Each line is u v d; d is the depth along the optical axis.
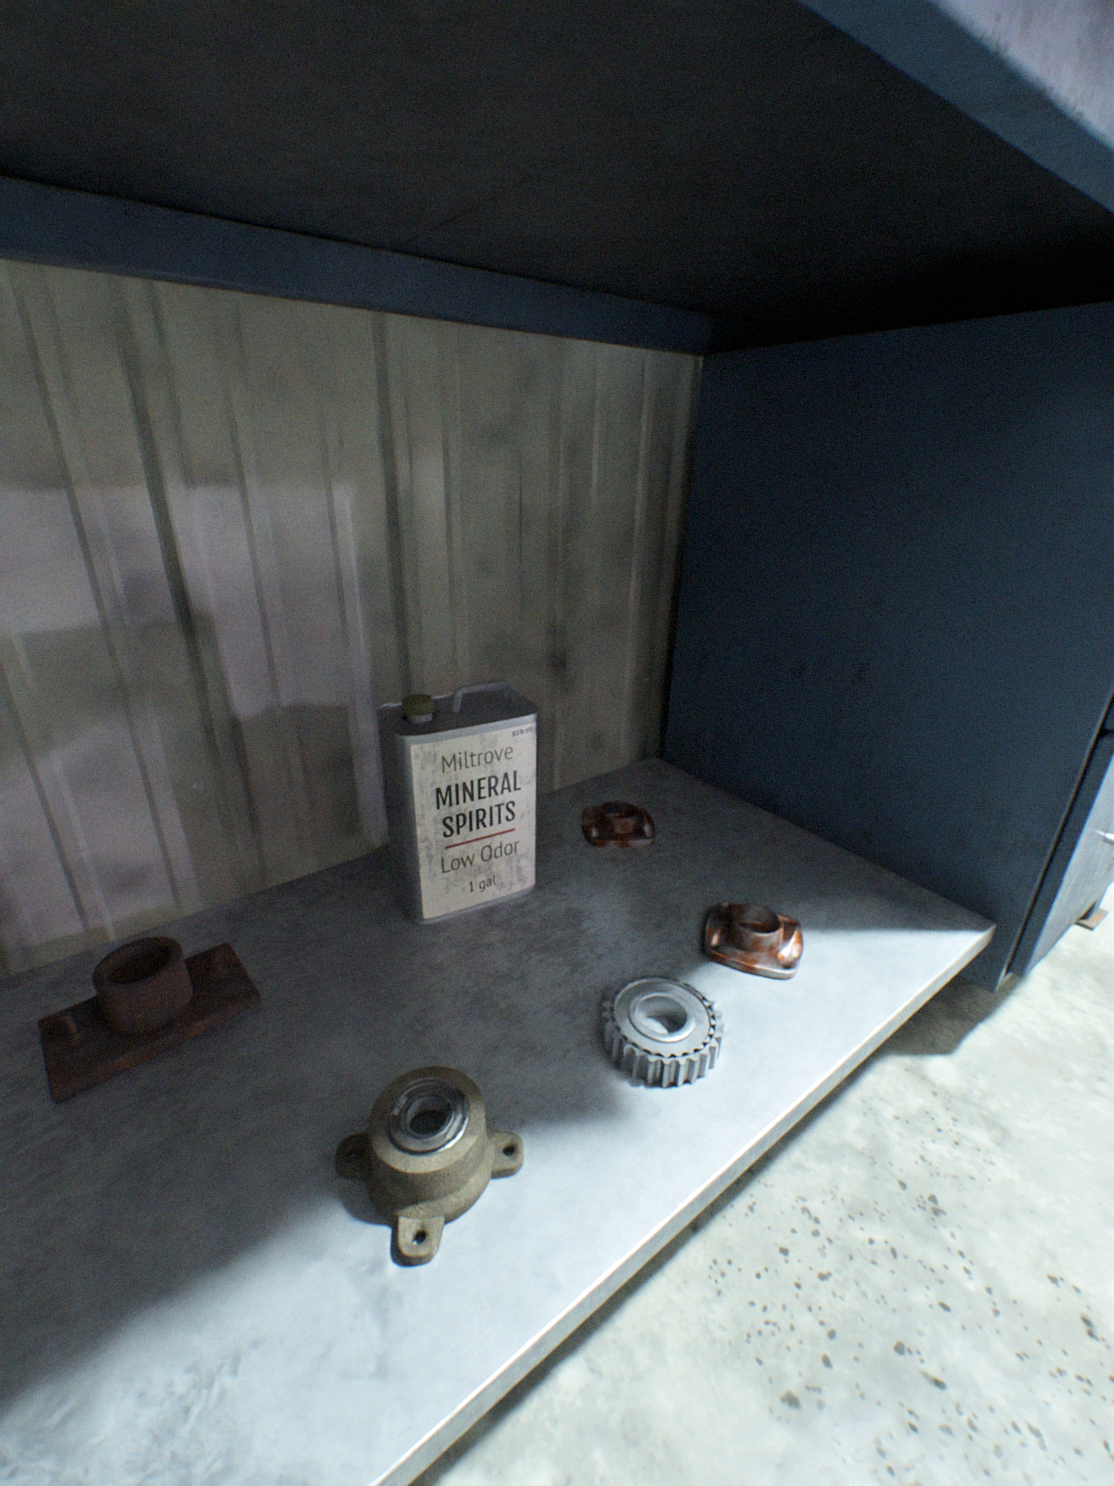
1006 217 0.536
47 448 0.613
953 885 0.812
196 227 0.552
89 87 0.363
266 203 0.530
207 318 0.652
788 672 0.931
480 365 0.834
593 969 0.696
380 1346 0.400
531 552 0.975
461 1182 0.466
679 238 0.600
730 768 1.058
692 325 0.896
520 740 0.723
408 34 0.312
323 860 0.938
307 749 0.867
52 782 0.702
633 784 1.087
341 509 0.787
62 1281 0.429
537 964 0.701
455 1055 0.594
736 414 0.902
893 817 0.854
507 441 0.889
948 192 0.487
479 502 0.897
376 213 0.549
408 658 0.893
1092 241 0.591
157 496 0.671
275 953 0.711
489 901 0.787
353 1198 0.479
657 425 1.037
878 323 0.964
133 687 0.718
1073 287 0.748
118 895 0.785
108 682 0.706
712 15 0.296
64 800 0.714
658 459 1.061
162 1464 0.352
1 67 0.345
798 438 0.839
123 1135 0.520
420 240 0.617
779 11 0.292
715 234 0.588
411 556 0.844
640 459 1.037
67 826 0.725
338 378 0.741
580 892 0.817
